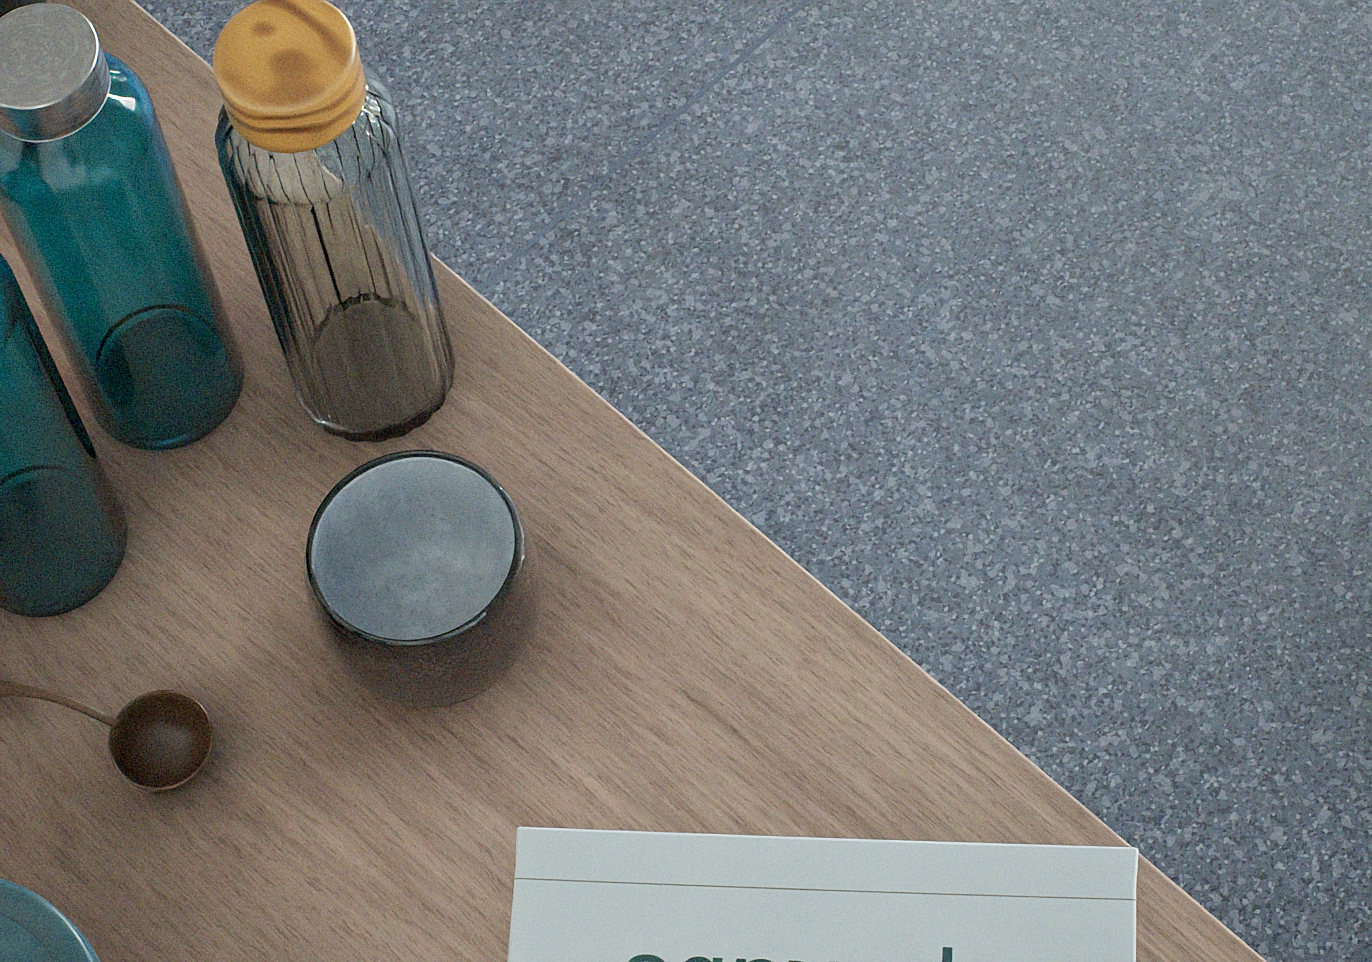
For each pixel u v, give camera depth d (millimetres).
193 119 1276
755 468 2181
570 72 2347
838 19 2356
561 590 1167
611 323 2242
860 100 2321
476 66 2354
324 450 1200
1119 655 2100
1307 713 2073
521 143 2319
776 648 1151
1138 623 2110
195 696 1155
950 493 2164
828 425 2194
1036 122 2303
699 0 2372
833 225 2271
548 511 1183
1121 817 2046
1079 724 2079
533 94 2339
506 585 1087
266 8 1029
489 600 1153
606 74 2344
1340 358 2197
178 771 1139
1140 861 1105
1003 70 2327
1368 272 2229
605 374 2223
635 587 1166
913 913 917
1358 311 2214
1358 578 2117
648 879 926
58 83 1014
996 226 2263
